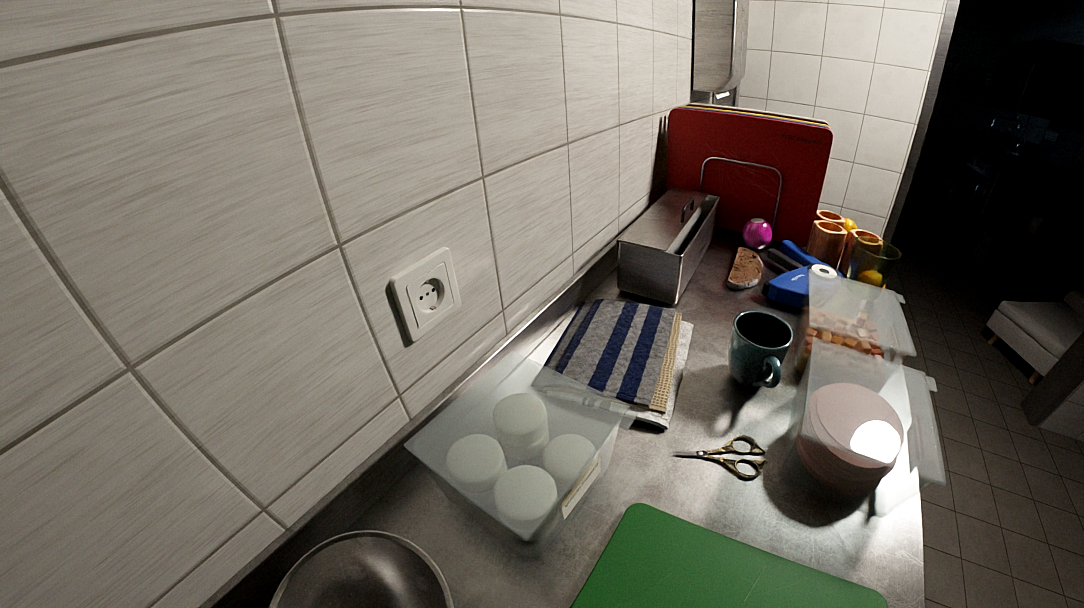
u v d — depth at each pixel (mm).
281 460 318
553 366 591
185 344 226
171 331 216
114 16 133
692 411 503
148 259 193
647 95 789
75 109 134
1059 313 1282
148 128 171
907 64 940
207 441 252
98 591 178
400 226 376
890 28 916
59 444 158
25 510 140
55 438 155
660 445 464
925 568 829
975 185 2289
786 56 1189
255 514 300
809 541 326
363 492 398
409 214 381
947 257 2433
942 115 3338
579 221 684
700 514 379
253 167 239
